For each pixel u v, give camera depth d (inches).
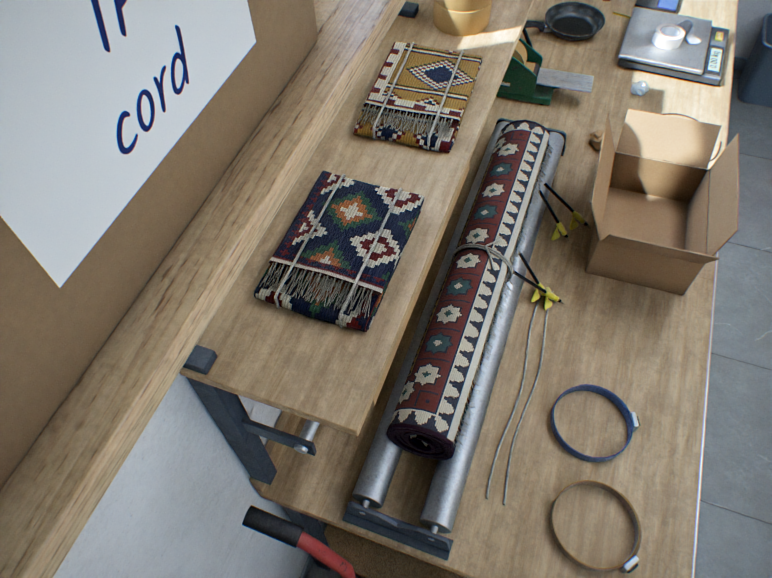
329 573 76.95
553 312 58.18
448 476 46.38
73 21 7.50
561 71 74.33
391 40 46.16
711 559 76.71
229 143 11.85
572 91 76.52
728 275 101.04
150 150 9.59
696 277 60.02
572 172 68.58
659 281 58.27
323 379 30.25
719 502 80.58
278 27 12.44
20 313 8.01
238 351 31.28
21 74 7.01
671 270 56.57
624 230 63.33
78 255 8.70
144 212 9.91
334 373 30.42
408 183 37.68
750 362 91.96
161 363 9.85
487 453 50.58
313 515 48.43
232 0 10.60
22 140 7.27
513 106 75.23
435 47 45.51
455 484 46.15
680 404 52.57
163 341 10.05
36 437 8.99
